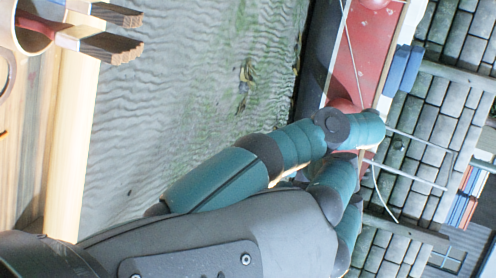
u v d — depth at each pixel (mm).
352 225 208
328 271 182
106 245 155
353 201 226
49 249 133
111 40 584
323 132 200
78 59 748
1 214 831
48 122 876
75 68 754
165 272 153
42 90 832
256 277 163
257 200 174
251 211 170
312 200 181
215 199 170
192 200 169
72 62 751
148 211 173
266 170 185
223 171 176
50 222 850
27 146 842
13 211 860
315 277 178
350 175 208
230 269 160
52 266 128
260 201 174
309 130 199
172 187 176
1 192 814
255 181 179
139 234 158
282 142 193
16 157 823
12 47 585
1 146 780
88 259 143
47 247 133
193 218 165
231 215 168
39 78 815
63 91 771
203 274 157
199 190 171
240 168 179
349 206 222
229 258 160
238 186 175
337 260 186
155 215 170
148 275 152
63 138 794
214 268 158
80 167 819
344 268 188
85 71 755
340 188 192
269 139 192
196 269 156
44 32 591
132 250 154
